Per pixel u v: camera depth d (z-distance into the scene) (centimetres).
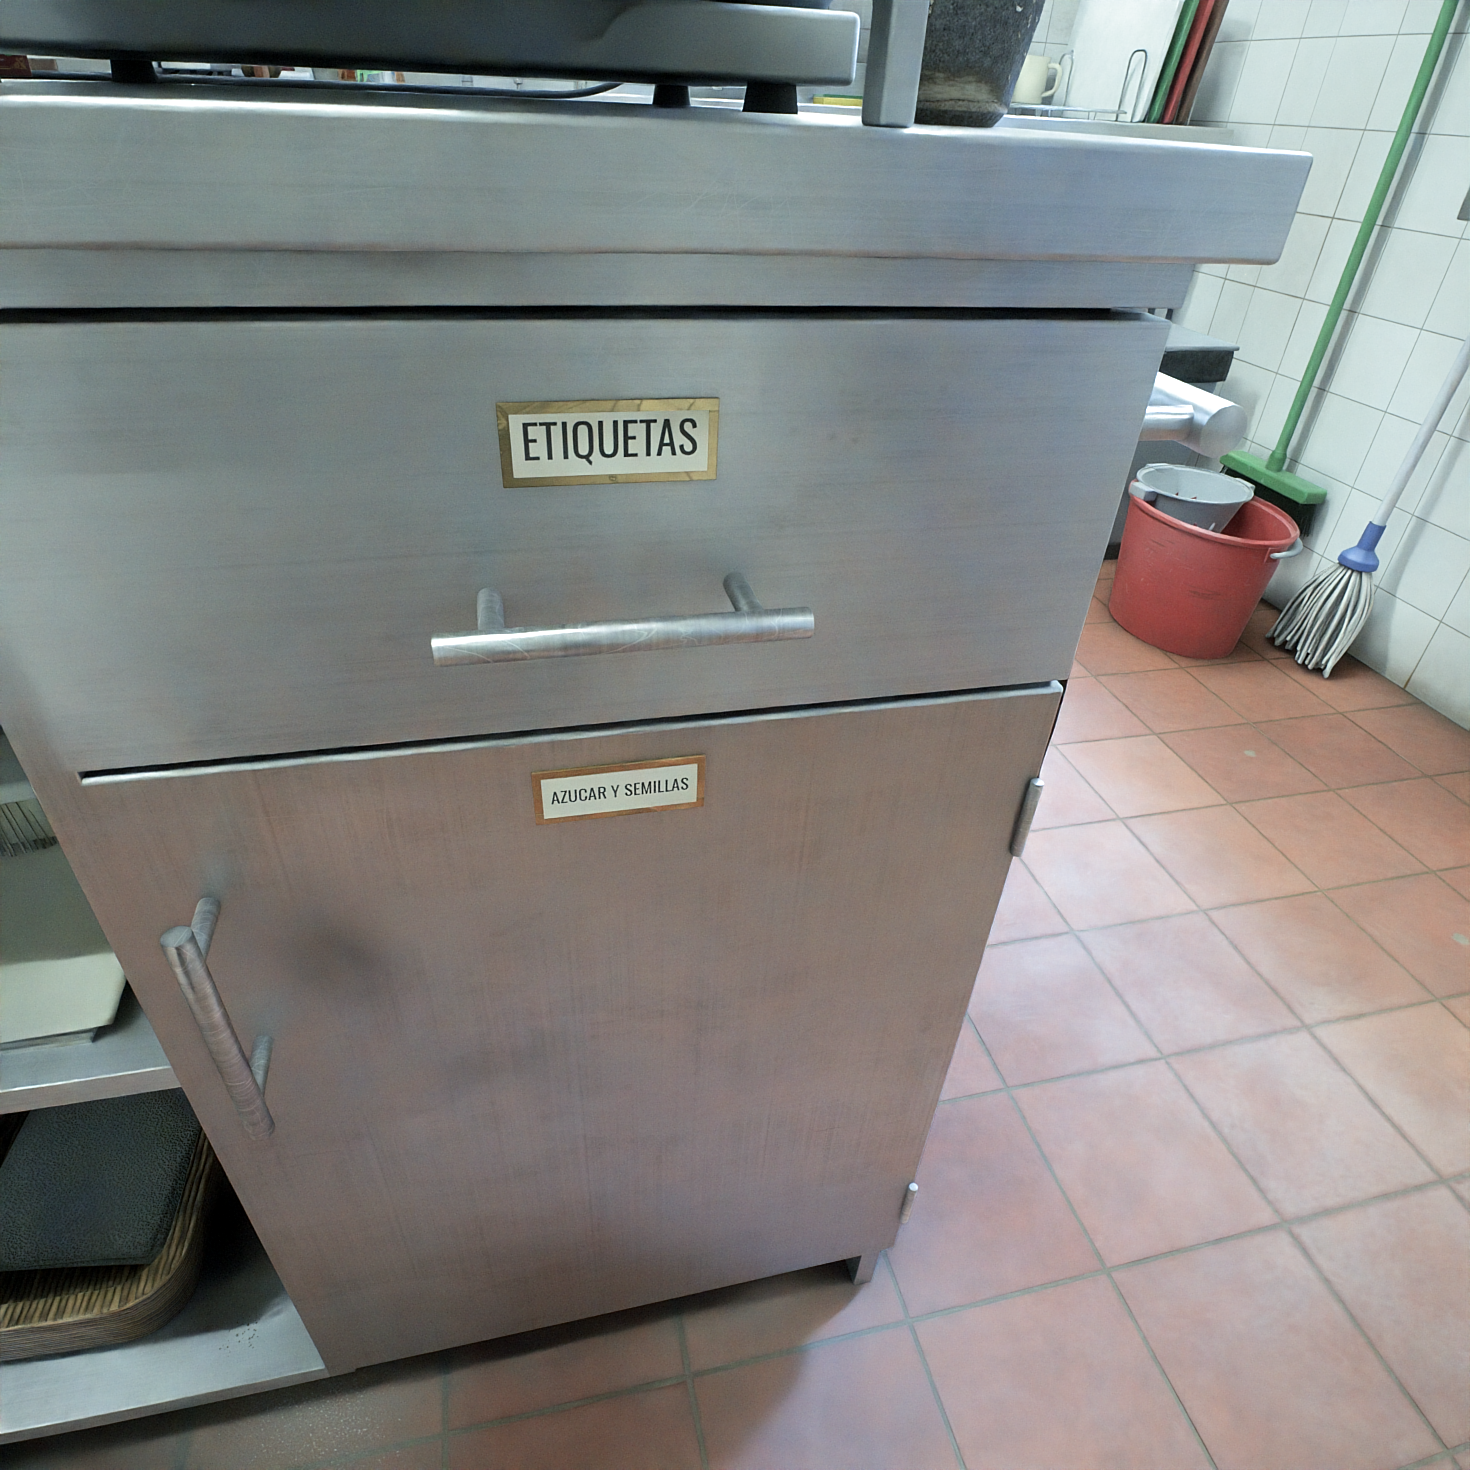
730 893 47.4
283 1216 54.5
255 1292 70.0
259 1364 66.0
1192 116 215.5
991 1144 95.8
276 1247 56.1
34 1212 72.3
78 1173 75.5
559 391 31.4
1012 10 38.8
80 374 27.9
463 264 28.6
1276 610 205.2
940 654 41.7
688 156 26.6
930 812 47.4
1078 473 38.0
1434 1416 76.2
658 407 32.4
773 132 26.8
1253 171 30.6
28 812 55.5
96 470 29.5
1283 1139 97.4
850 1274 84.2
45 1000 47.9
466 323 29.6
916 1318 81.5
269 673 34.8
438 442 31.5
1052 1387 77.3
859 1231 73.1
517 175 25.9
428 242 26.4
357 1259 58.9
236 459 30.3
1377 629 182.7
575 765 40.5
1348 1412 76.4
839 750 43.6
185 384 28.7
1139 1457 73.3
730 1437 73.4
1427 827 142.8
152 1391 64.2
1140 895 127.7
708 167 26.9
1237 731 163.4
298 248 25.8
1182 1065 104.8
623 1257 66.7
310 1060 47.3
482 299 29.3
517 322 29.9
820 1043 56.9
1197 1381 78.0
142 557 31.3
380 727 37.2
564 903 45.1
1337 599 176.7
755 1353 78.6
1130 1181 92.9
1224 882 130.6
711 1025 53.3
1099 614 199.5
